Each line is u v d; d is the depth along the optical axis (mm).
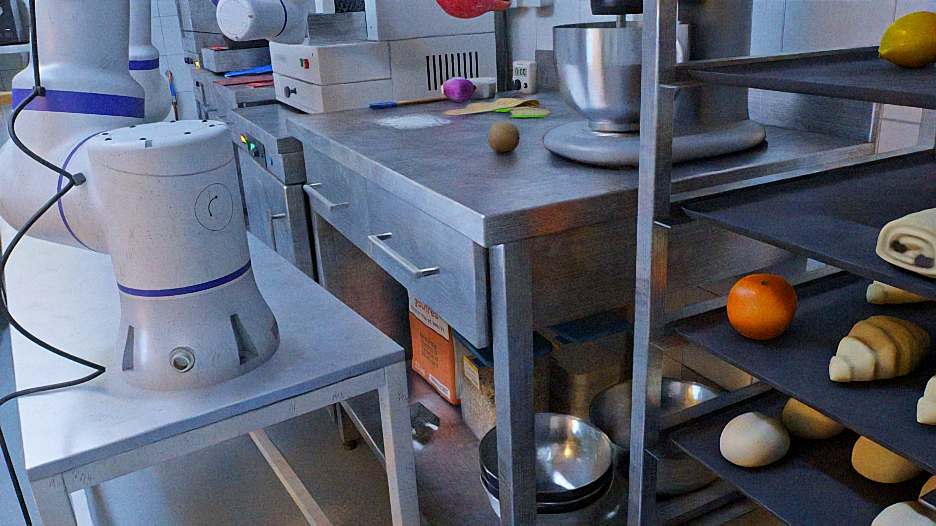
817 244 661
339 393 876
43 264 1293
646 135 738
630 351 1829
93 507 1786
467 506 1426
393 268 1216
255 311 890
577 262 1008
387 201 1177
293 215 1790
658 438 860
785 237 684
